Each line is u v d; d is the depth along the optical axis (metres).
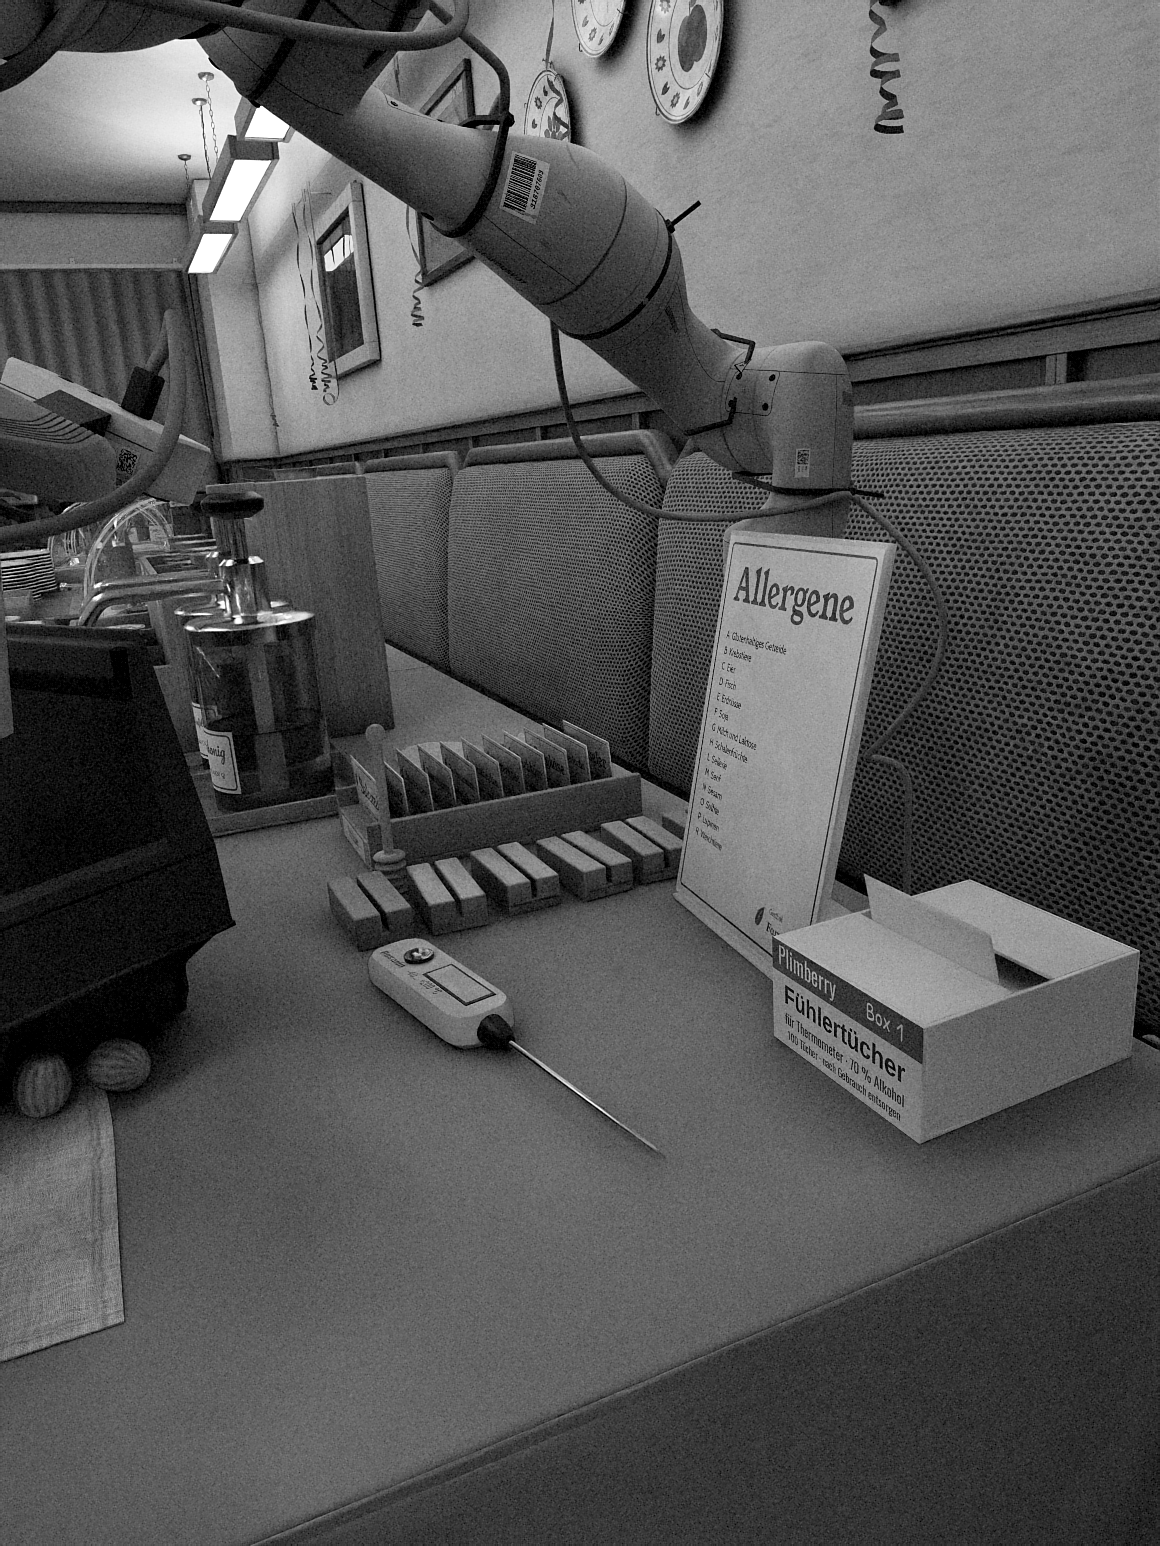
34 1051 0.479
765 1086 0.459
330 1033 0.525
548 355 2.357
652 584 1.762
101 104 4.288
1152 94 0.990
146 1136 0.452
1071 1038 0.439
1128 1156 0.398
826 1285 0.347
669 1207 0.389
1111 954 0.445
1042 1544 0.433
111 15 0.354
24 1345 0.343
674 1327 0.335
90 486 0.392
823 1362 0.346
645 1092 0.460
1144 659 0.886
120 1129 0.459
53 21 0.313
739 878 0.584
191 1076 0.496
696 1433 0.330
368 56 0.523
